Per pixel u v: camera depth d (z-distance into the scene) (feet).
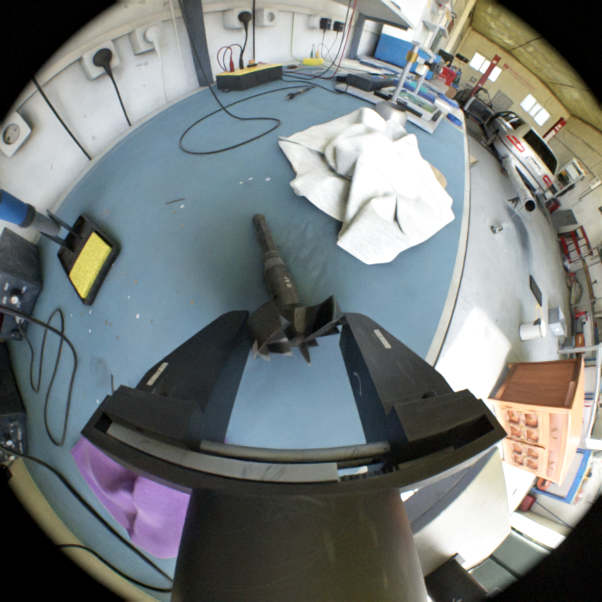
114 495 0.184
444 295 0.524
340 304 0.482
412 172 0.575
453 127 1.059
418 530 0.250
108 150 0.611
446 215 0.584
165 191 0.526
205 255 0.479
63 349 0.331
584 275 4.350
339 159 0.456
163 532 0.185
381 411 0.178
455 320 3.617
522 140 4.569
